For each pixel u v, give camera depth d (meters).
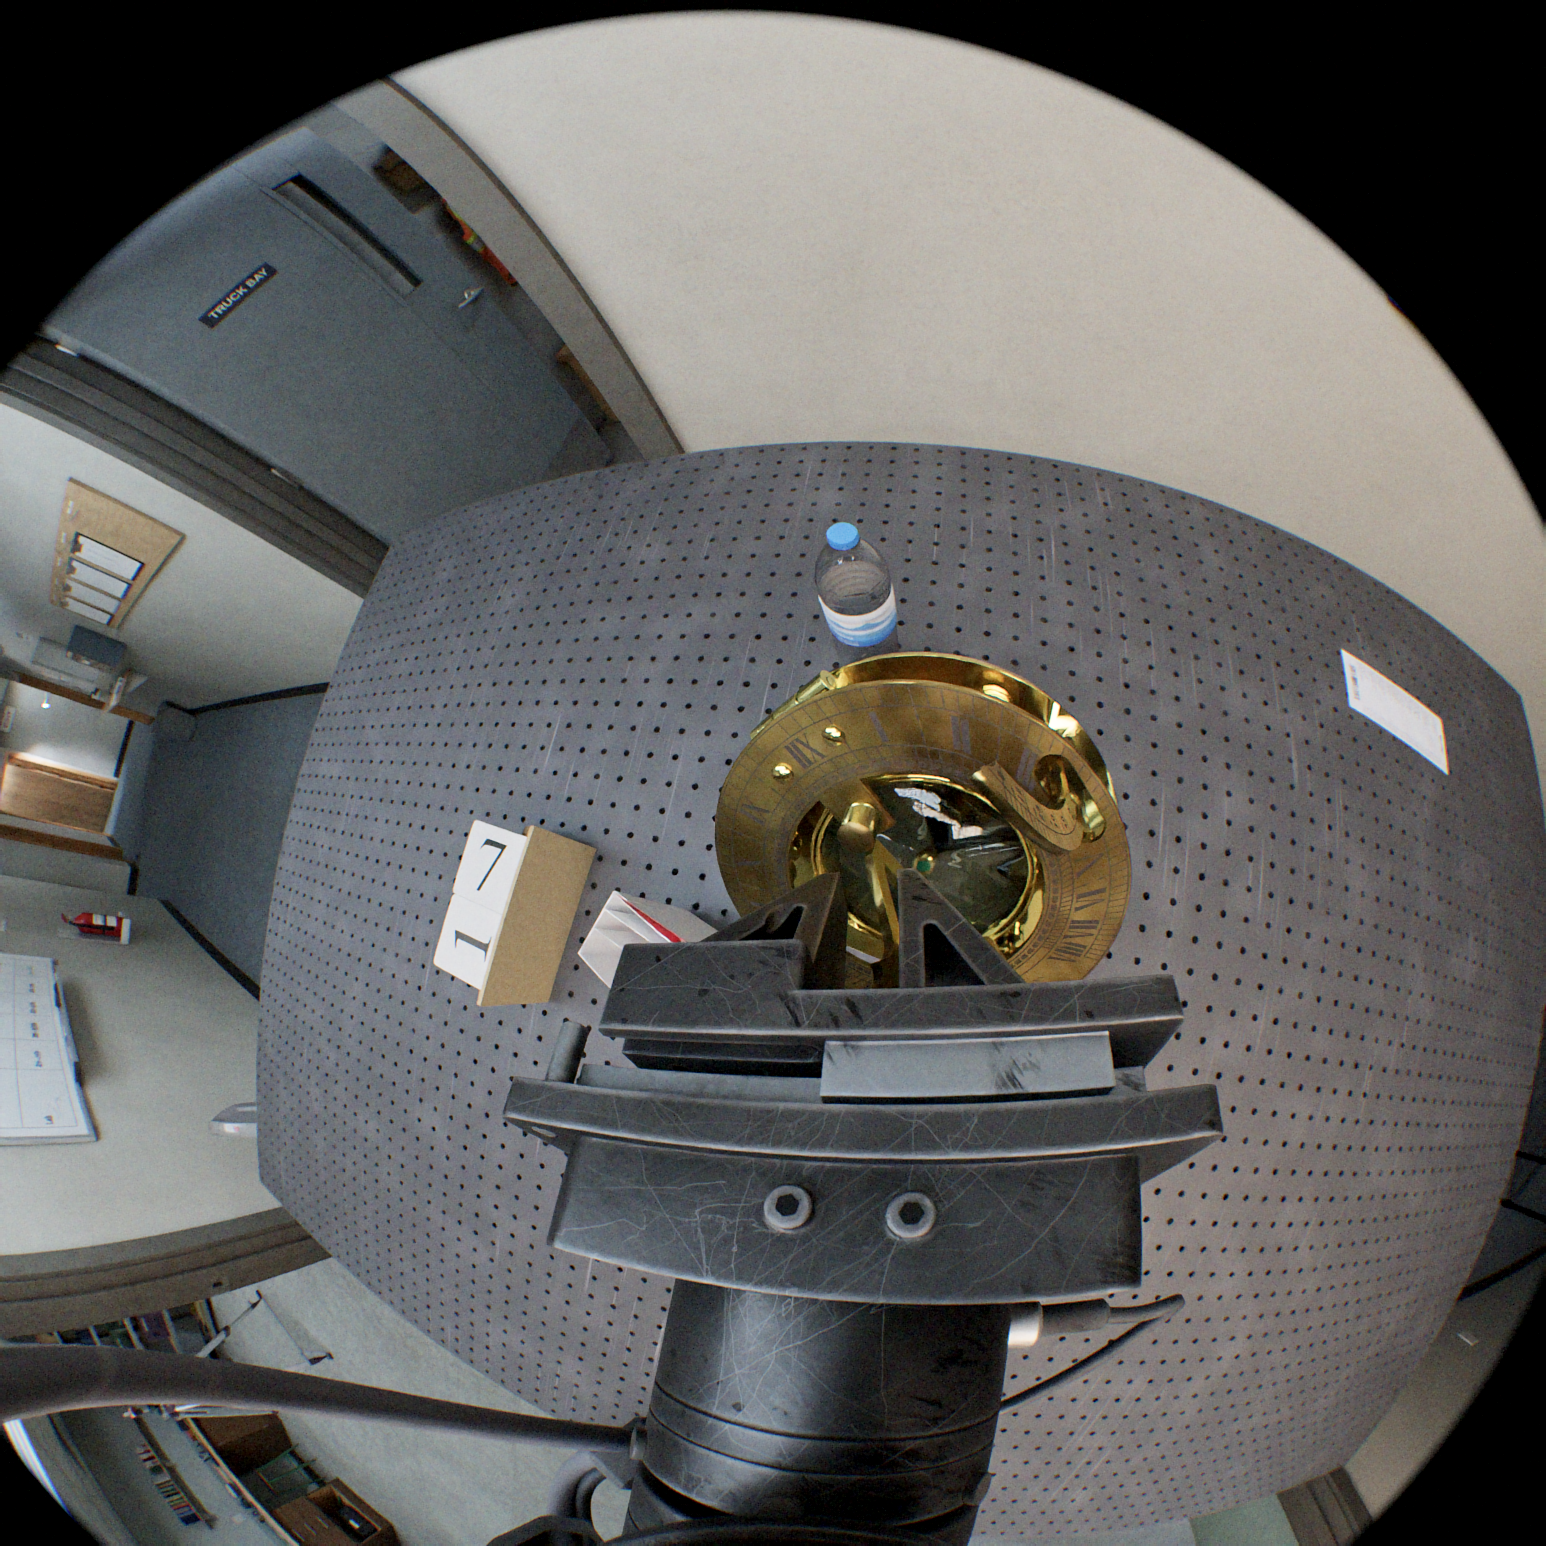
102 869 2.869
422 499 1.102
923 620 0.426
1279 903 0.304
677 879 0.470
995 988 0.070
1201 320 0.152
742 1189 0.067
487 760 0.558
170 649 1.561
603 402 1.656
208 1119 0.978
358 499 0.930
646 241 0.263
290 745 2.209
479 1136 0.511
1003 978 0.096
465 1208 0.510
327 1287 1.798
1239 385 0.197
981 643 0.409
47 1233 0.292
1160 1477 0.221
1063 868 0.129
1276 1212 0.263
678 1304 0.069
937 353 0.361
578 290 0.326
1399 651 0.236
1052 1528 0.247
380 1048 0.571
